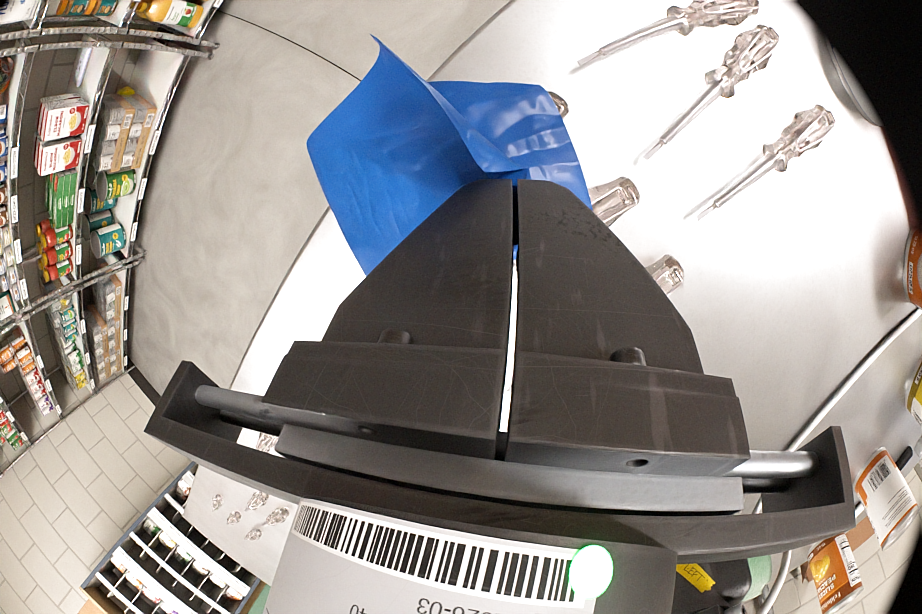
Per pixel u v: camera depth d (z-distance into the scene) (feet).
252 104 2.875
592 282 0.175
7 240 1.766
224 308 4.787
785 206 0.251
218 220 3.940
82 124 1.802
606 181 0.407
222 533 2.174
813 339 0.316
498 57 0.350
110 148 2.523
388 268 0.224
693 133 0.291
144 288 5.358
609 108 0.336
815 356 0.325
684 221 0.380
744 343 0.418
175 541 4.684
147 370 7.028
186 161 3.546
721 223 0.345
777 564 0.605
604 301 0.165
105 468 5.462
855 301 0.203
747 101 0.193
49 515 3.854
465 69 0.379
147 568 4.950
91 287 5.222
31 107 1.259
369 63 2.349
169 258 4.662
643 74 0.273
